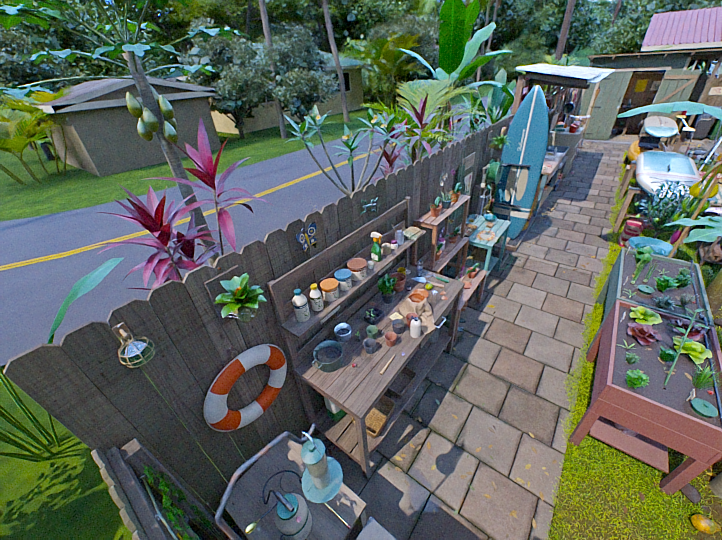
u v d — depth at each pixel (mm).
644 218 4697
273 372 1786
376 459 2258
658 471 2075
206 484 1705
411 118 4935
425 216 2766
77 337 1016
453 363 2942
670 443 1787
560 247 4602
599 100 9621
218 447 1696
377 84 23465
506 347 3066
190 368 1400
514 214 4461
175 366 1338
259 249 1512
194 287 1297
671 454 2154
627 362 2004
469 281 3276
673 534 1796
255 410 1739
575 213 5565
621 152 8775
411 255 3006
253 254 1493
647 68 8661
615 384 1891
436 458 2239
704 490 1966
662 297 2530
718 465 2079
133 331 1155
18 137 8494
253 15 27757
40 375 966
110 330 1090
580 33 48335
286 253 1663
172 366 1327
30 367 940
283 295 1743
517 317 3412
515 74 38965
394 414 2297
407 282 2636
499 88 8545
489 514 1939
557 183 6487
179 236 2175
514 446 2274
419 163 2566
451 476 2134
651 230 4862
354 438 2164
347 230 2045
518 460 2192
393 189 2357
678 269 2831
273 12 26560
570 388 2643
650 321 2237
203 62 11906
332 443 2375
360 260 2039
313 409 2394
